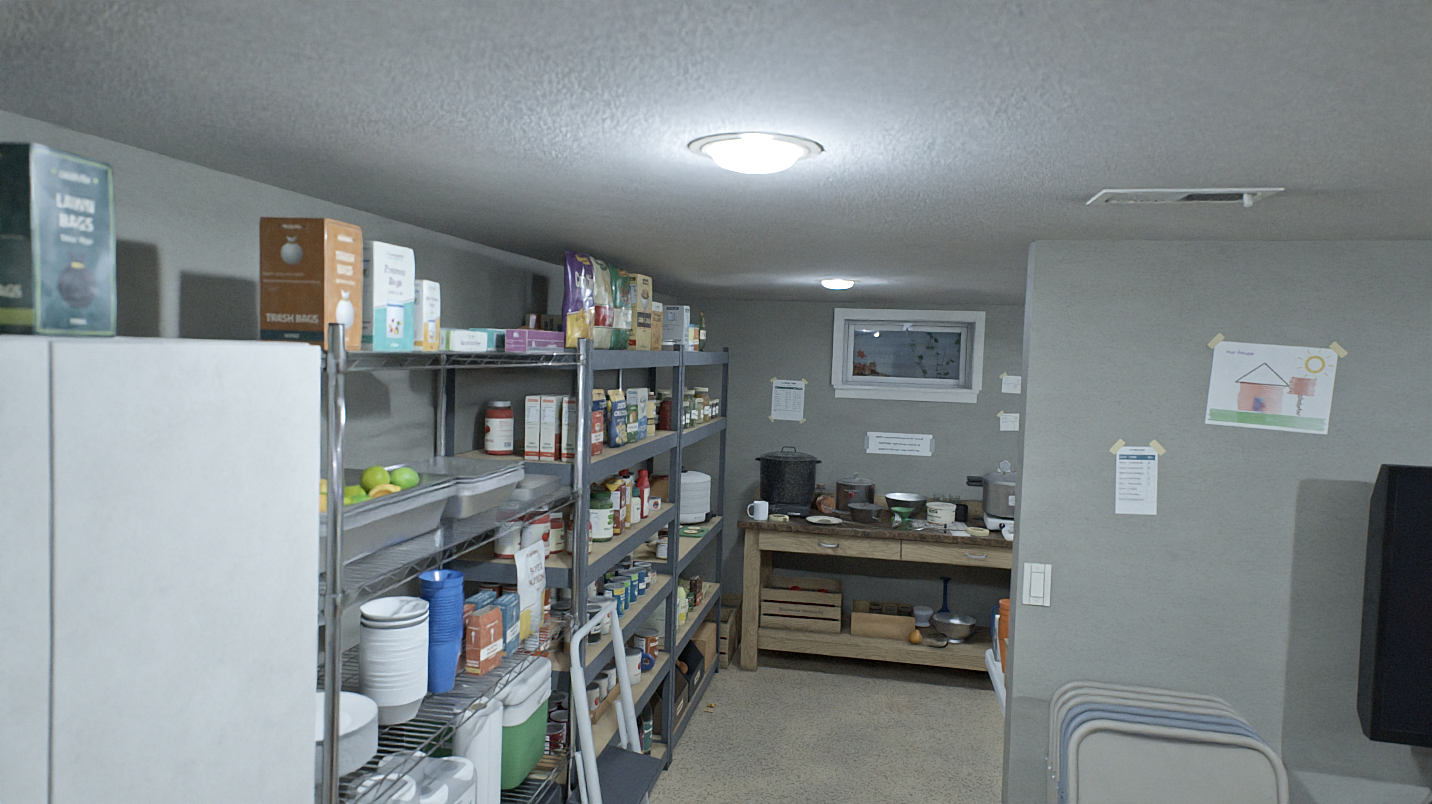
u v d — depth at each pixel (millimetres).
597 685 3188
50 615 972
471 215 2296
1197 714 2159
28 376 930
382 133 1420
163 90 1225
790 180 1684
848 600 5648
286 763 1360
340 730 1637
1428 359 2271
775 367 5659
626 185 1792
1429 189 1630
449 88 1153
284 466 1320
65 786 997
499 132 1381
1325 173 1511
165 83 1190
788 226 2299
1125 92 1083
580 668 2548
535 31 932
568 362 2602
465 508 2076
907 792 3767
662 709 3910
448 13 892
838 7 841
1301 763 2373
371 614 1809
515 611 2277
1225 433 2364
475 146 1486
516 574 2699
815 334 5601
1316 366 2316
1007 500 4923
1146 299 2383
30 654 948
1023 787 2508
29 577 942
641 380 4988
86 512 1002
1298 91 1068
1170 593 2410
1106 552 2434
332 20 926
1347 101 1105
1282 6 820
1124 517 2421
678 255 3100
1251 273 2334
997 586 5473
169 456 1111
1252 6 821
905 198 1840
